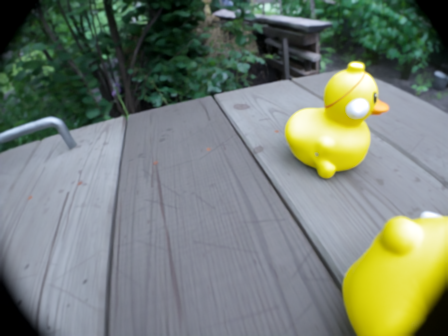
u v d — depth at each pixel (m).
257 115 0.291
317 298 0.119
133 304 0.127
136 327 0.116
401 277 0.071
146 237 0.164
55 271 0.146
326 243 0.144
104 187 0.213
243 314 0.117
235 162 0.221
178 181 0.208
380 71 3.007
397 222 0.077
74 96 1.751
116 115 2.341
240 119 0.288
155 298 0.129
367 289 0.080
